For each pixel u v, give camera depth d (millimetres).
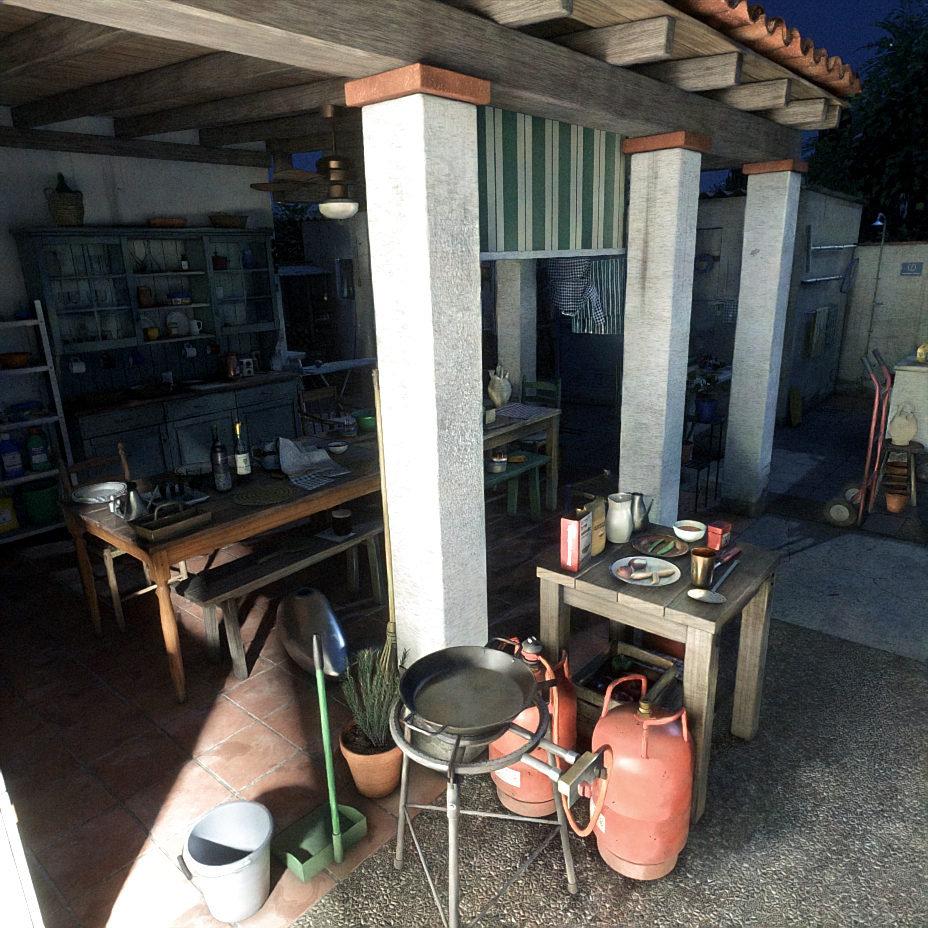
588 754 1586
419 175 1910
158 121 4564
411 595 2391
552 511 5047
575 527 2329
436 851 2202
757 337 4492
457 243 2049
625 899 2019
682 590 2231
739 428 4713
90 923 1999
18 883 1644
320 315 10870
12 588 4109
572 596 2406
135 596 3960
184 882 2121
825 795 2375
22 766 2638
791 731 2691
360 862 2172
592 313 6559
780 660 3152
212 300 5421
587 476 5810
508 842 2227
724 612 2087
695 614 2080
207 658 3317
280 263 10665
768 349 4465
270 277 5776
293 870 2139
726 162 4377
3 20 2528
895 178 11823
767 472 4850
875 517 4732
